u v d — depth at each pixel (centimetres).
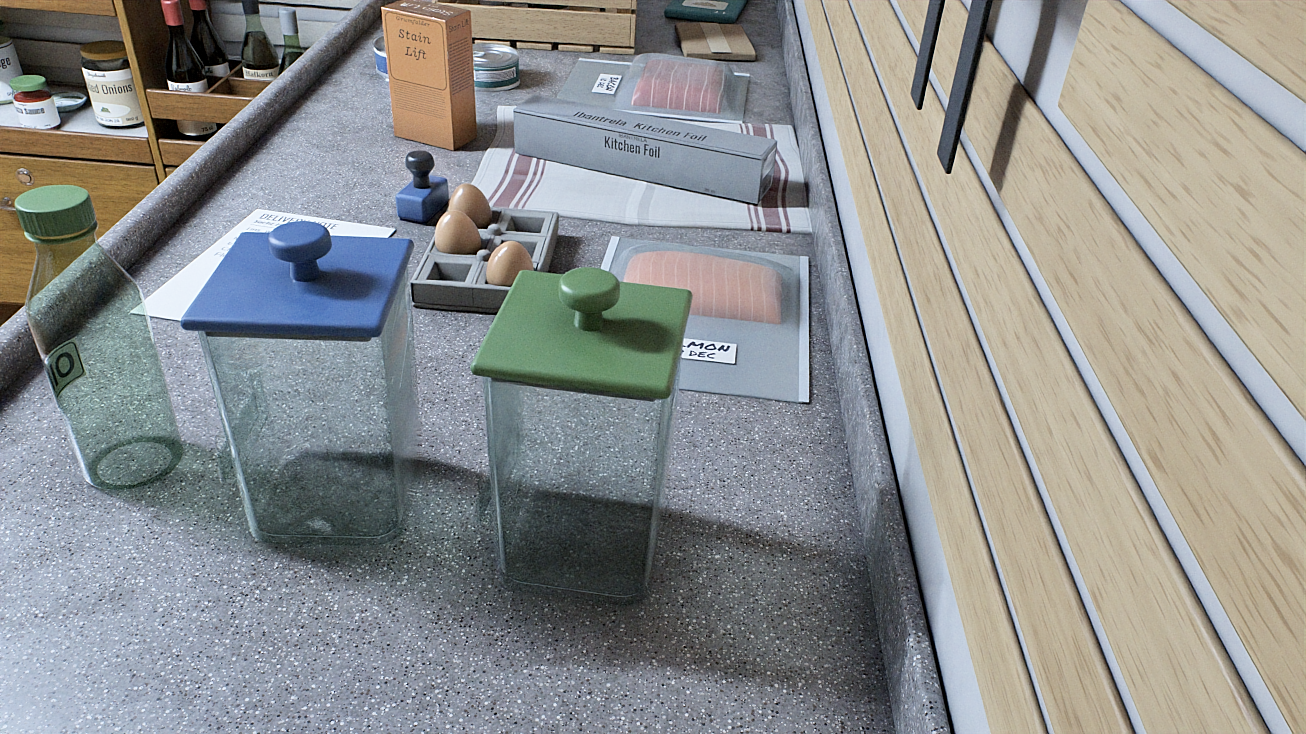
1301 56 25.3
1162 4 33.8
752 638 61.4
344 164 114.6
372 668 58.1
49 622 59.7
